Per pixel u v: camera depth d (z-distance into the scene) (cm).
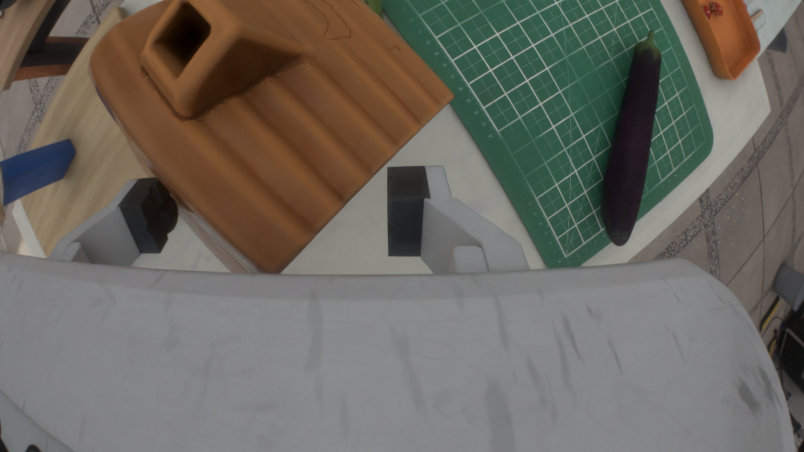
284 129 8.3
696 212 118.0
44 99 88.5
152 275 5.1
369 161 9.2
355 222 35.2
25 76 48.7
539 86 31.6
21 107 86.3
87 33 83.6
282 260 7.6
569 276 5.3
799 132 106.9
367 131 9.2
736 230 122.6
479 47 30.3
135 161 29.8
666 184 35.1
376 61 9.8
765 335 155.9
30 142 93.0
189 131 6.8
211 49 5.7
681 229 119.9
